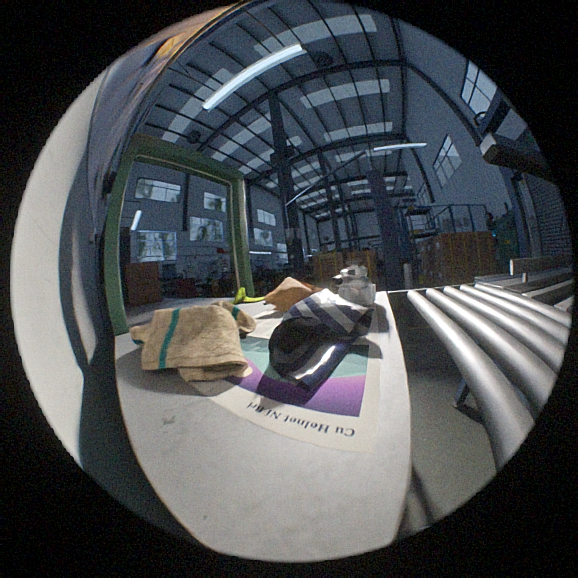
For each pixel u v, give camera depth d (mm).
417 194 8830
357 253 2288
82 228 245
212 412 91
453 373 529
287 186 4157
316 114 5980
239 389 125
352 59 1754
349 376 128
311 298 310
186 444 53
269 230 15438
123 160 210
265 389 125
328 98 4641
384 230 1901
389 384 102
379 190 1837
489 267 920
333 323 233
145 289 1051
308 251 23285
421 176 6881
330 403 99
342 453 52
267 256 14884
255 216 13638
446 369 595
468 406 265
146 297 1052
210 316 197
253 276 5420
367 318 214
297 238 4292
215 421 82
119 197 239
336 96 4422
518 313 75
